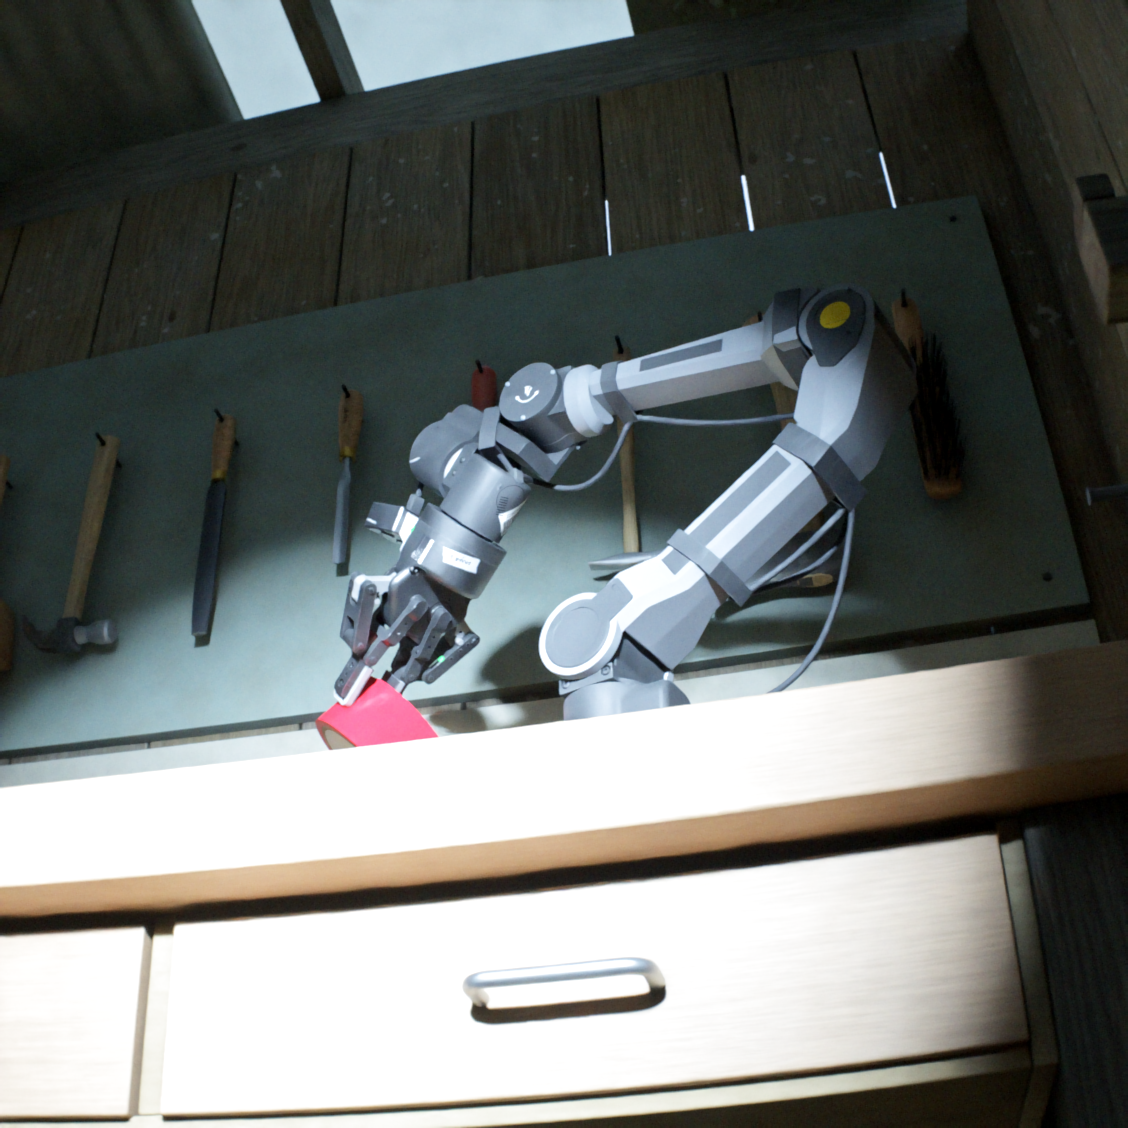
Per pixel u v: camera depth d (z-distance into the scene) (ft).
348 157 7.537
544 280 6.593
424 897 2.926
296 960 2.840
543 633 3.450
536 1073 2.609
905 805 2.635
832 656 5.316
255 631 5.882
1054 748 2.547
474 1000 2.672
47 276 7.602
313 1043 2.735
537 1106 2.603
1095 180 1.952
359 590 3.845
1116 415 5.249
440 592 3.974
